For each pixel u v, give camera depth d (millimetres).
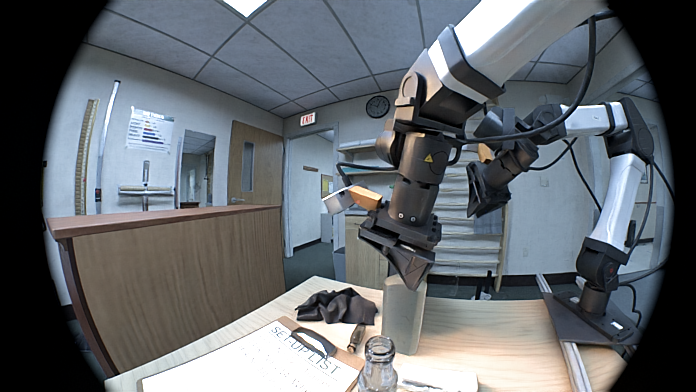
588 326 131
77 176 435
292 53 1330
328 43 1249
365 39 1212
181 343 386
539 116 194
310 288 486
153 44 681
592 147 930
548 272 1277
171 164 1280
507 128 226
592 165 948
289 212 2808
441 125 171
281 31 1046
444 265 1802
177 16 575
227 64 1279
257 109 2279
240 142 1952
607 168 927
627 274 706
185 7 542
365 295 454
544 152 1322
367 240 220
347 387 174
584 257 184
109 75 528
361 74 1728
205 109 1561
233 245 831
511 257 1488
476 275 1561
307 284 510
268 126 2509
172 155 1282
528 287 1349
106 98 570
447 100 148
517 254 1460
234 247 838
